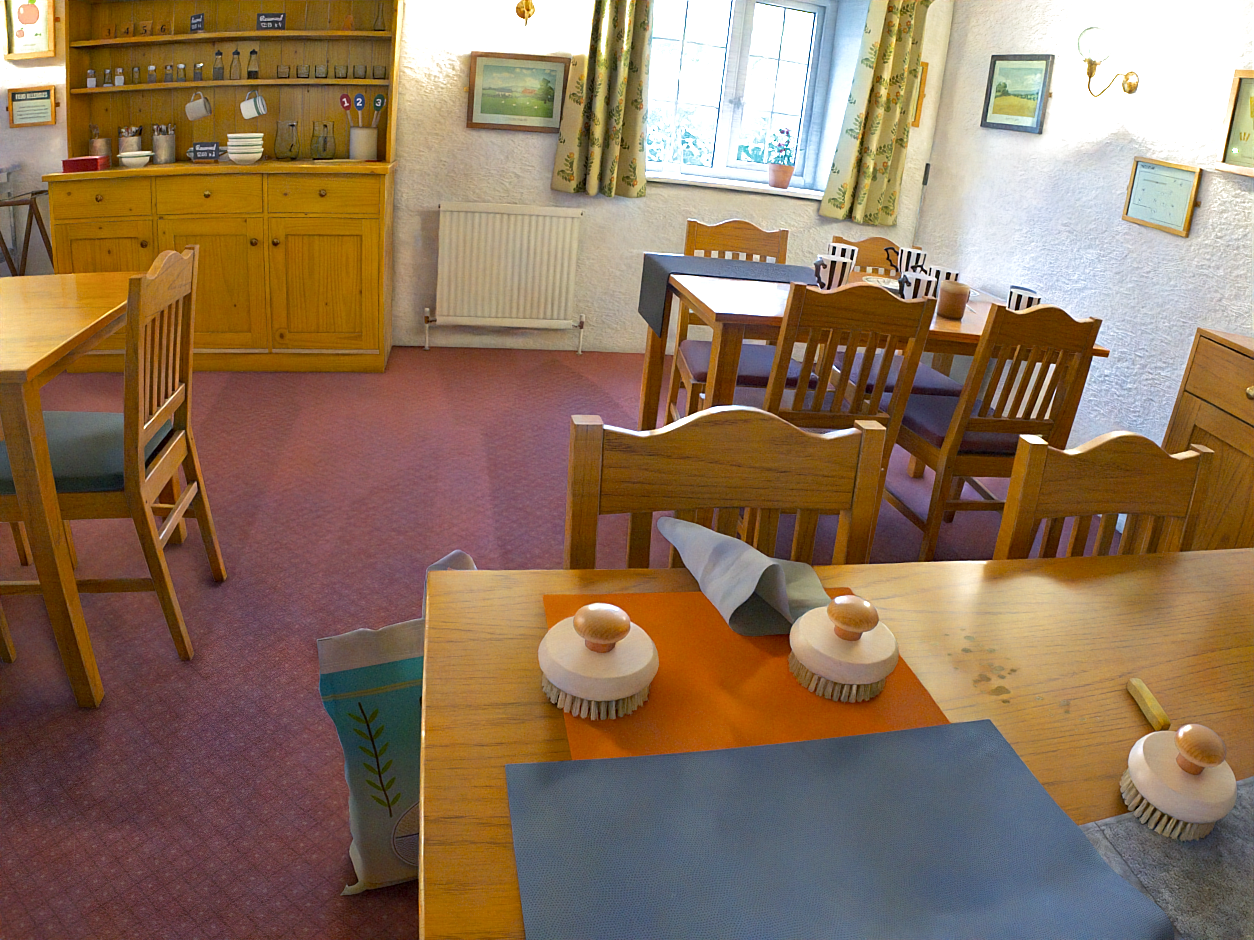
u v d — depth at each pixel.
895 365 2.662
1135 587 0.820
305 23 3.138
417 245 3.704
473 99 3.431
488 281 3.771
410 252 3.712
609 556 2.252
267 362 3.368
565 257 3.790
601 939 0.403
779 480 0.887
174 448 1.669
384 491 2.470
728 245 2.677
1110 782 0.537
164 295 1.436
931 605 0.753
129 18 2.935
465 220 3.629
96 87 2.864
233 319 3.254
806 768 0.539
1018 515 0.941
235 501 2.307
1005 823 0.496
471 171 3.601
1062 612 0.760
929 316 1.790
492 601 0.691
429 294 3.817
